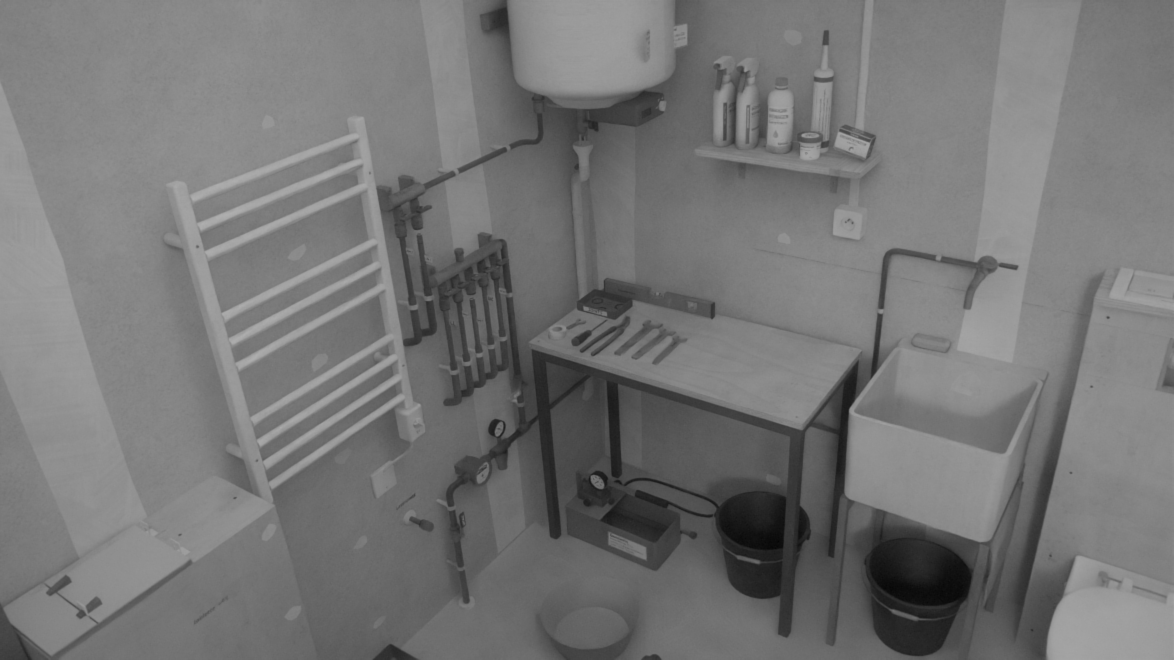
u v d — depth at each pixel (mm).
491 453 2895
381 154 2306
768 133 2506
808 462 3060
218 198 1954
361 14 2152
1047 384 2480
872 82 2405
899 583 2827
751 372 2628
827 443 2983
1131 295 2110
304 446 2320
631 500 3224
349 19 2127
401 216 2312
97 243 1759
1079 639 2154
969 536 2303
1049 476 2590
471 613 2946
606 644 2795
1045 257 2342
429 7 2322
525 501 3234
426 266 2444
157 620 1811
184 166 1872
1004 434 2542
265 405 2187
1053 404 2494
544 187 2900
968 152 2341
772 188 2705
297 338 2092
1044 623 2604
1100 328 2173
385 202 2295
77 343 1772
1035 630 2631
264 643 2063
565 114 2902
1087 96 2132
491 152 2569
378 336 2446
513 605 2965
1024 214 2326
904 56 2331
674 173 2878
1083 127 2165
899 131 2420
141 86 1759
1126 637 2147
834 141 2534
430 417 2701
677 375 2639
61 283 1719
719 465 3295
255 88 1966
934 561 2762
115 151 1747
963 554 2864
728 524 3005
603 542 3144
